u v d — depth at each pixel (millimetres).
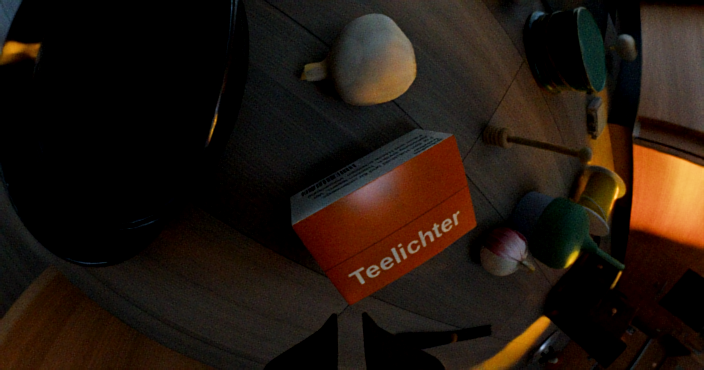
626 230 431
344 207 137
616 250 551
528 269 190
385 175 138
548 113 231
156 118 131
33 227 65
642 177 238
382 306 236
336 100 167
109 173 128
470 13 171
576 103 246
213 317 189
